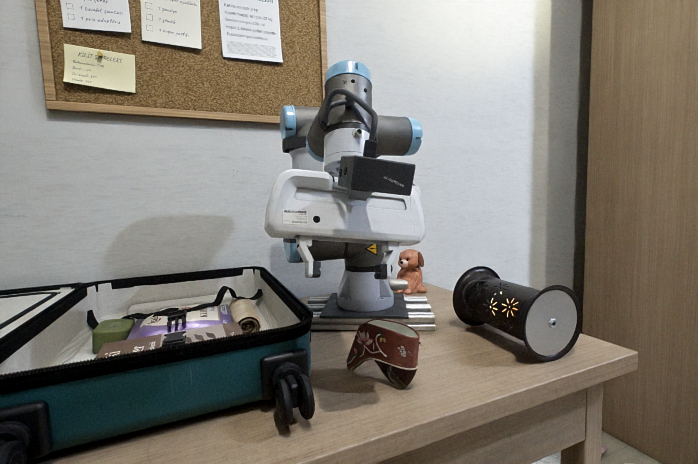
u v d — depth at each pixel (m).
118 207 0.804
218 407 0.426
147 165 0.820
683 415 1.199
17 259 0.739
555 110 1.583
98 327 0.647
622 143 1.316
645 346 1.289
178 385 0.403
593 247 1.437
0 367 0.408
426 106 1.112
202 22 0.834
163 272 0.850
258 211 0.929
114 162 0.794
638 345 1.310
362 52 1.013
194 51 0.831
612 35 1.323
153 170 0.826
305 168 0.700
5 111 0.715
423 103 1.106
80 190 0.773
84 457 0.374
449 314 0.802
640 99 1.254
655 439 1.280
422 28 1.085
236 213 0.907
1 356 0.411
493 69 1.208
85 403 0.368
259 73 0.893
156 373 0.393
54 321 0.561
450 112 1.150
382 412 0.436
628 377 1.348
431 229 1.154
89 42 0.751
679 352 1.198
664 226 1.213
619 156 1.328
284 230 0.380
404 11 1.057
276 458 0.363
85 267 0.787
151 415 0.394
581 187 1.691
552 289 0.549
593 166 1.416
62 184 0.760
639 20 1.242
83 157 0.771
